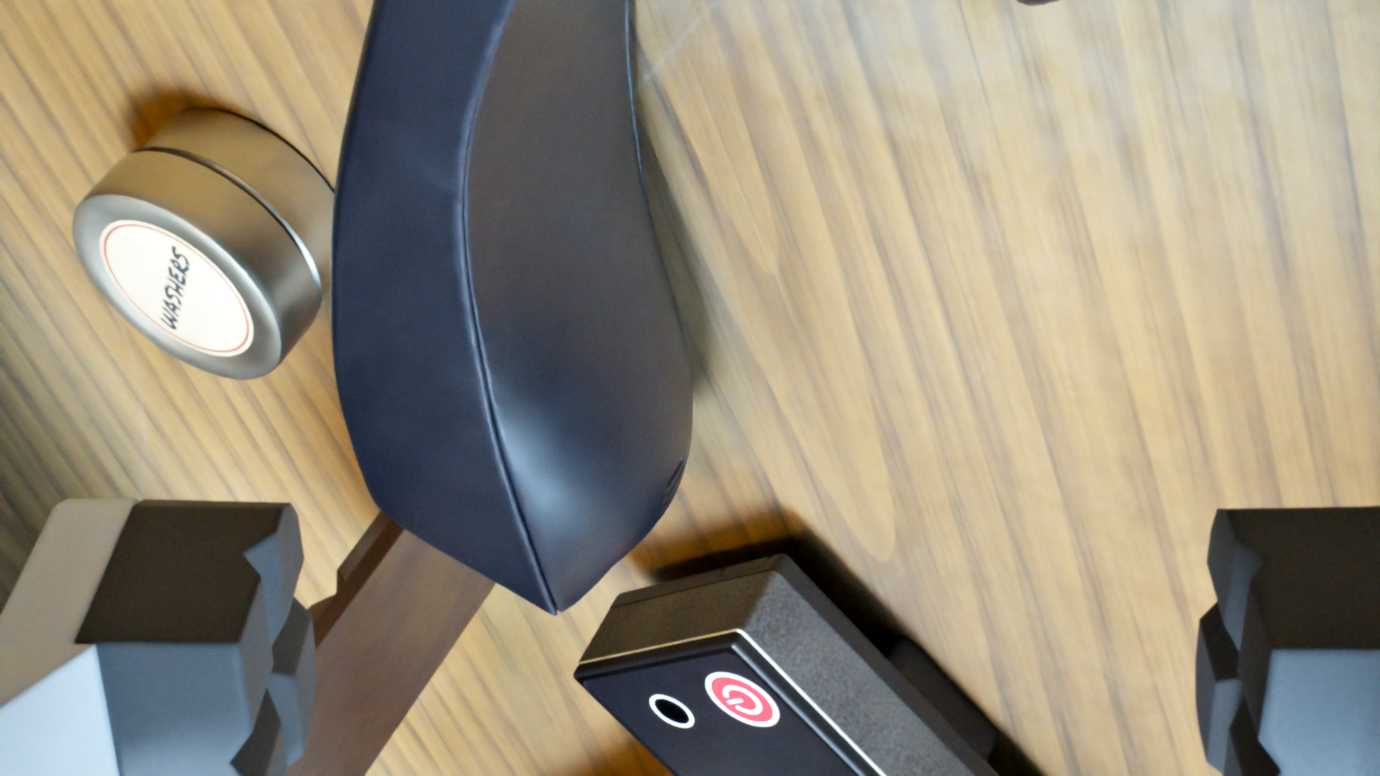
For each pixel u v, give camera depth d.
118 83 0.346
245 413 0.402
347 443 0.392
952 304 0.289
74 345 0.415
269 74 0.325
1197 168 0.252
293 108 0.328
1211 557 0.143
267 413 0.398
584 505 0.293
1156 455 0.291
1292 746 0.129
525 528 0.292
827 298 0.300
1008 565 0.324
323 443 0.396
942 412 0.306
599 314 0.280
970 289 0.285
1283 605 0.129
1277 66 0.237
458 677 0.438
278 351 0.335
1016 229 0.273
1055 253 0.273
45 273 0.401
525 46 0.234
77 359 0.419
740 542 0.354
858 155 0.277
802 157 0.283
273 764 0.137
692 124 0.288
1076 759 0.352
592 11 0.258
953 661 0.349
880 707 0.339
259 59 0.323
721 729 0.347
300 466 0.407
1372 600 0.129
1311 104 0.238
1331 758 0.129
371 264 0.259
